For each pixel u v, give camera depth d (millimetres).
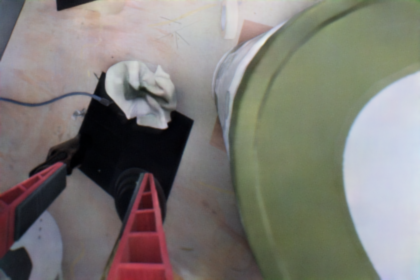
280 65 150
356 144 131
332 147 134
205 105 466
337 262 122
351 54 142
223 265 393
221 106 276
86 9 640
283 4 459
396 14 139
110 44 583
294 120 144
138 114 468
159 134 484
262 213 136
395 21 138
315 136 139
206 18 509
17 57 691
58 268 484
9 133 632
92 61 591
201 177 437
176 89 495
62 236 507
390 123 128
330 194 130
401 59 133
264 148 146
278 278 125
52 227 508
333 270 122
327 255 124
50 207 534
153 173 469
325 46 148
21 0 728
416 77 128
